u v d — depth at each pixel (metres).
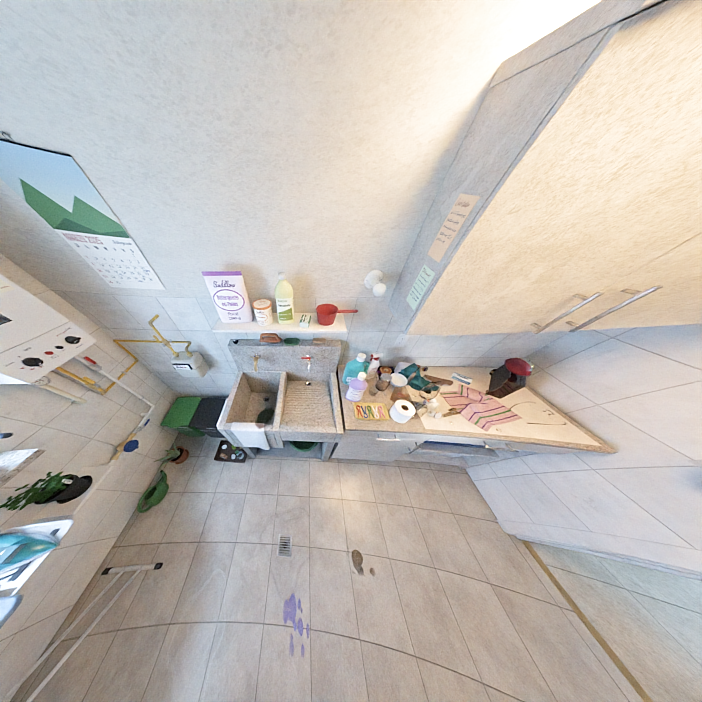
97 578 1.439
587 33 0.444
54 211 0.856
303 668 1.177
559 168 0.503
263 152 0.668
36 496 1.061
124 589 1.327
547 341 1.231
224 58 0.581
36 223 0.905
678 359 0.961
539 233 0.584
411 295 0.820
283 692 1.149
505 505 1.487
